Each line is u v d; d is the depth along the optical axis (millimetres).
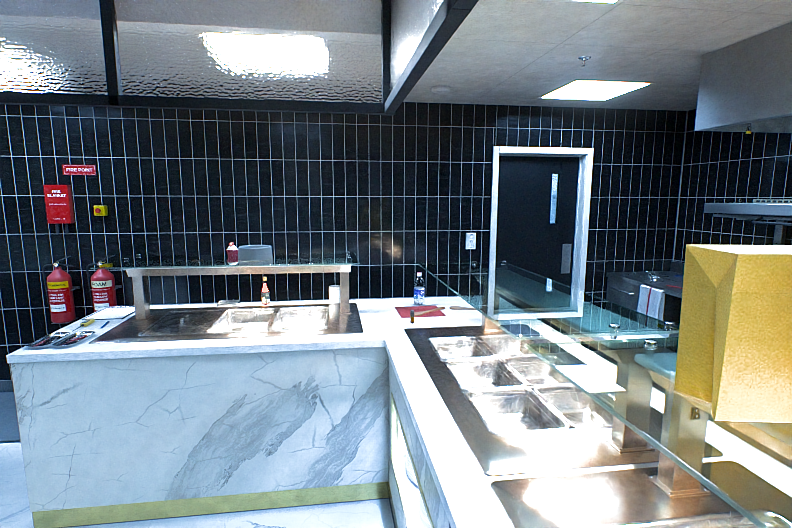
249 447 2319
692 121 4220
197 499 2326
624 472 1190
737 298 679
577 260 4395
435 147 4002
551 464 1225
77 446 2197
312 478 2393
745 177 3692
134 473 2256
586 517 1022
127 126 3633
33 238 3659
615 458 1254
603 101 3865
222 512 2356
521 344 2376
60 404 2157
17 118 3517
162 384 2210
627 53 2579
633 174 4301
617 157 4253
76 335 2352
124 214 3728
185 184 3759
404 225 4068
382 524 2277
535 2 1908
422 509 1774
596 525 993
